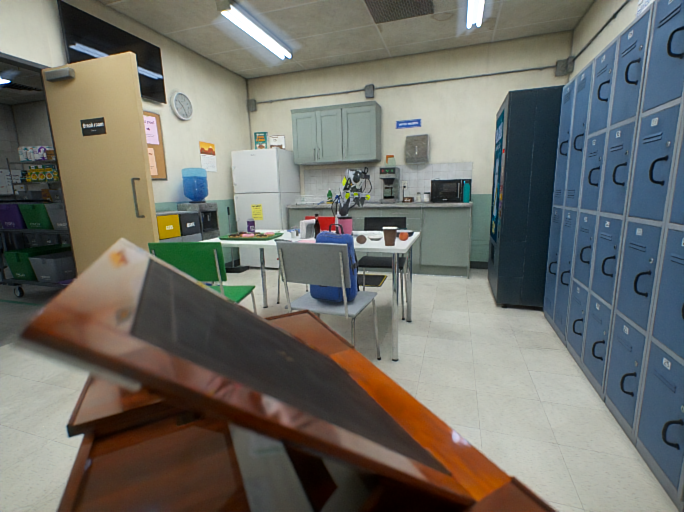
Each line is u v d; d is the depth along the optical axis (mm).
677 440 1111
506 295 2943
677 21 1191
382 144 4607
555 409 1623
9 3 2408
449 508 378
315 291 1842
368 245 2058
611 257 1584
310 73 4746
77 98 2530
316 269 1678
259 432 227
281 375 334
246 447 412
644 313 1322
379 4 3101
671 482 1137
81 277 248
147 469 442
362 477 298
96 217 2692
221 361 266
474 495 359
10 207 3375
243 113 5029
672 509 1116
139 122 2388
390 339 2422
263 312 3031
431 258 4096
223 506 387
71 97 2548
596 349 1744
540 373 1938
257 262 4728
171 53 3749
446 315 2858
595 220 1813
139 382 183
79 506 392
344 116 4370
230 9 2966
